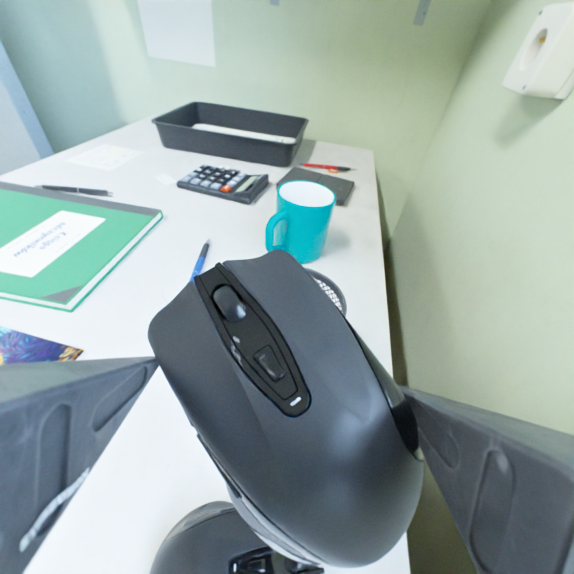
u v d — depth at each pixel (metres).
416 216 0.827
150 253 0.391
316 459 0.069
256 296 0.090
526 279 0.355
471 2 0.638
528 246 0.363
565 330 0.289
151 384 0.258
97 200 0.448
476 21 0.656
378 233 0.494
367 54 0.729
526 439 0.053
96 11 0.779
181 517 0.193
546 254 0.332
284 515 0.068
